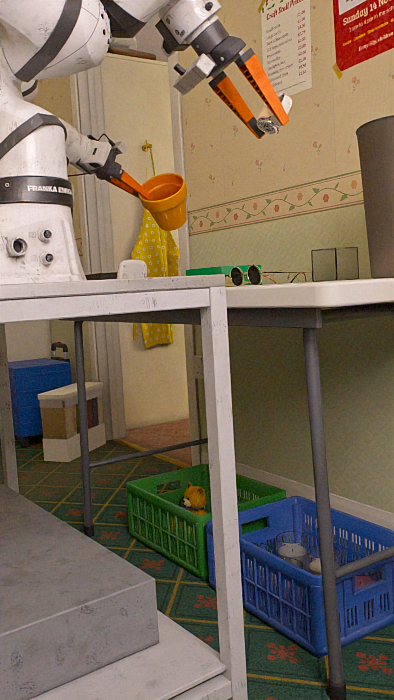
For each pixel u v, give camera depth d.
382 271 1.281
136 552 1.838
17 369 3.144
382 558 1.202
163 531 1.784
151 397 3.538
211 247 2.278
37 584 0.953
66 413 2.866
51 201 0.840
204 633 1.388
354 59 1.656
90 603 0.889
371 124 1.217
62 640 0.866
